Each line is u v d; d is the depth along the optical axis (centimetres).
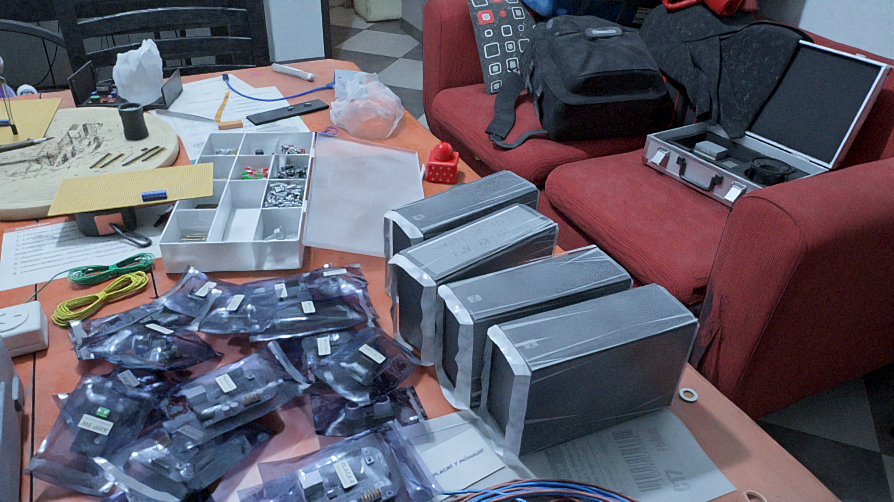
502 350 54.6
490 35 217.2
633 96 184.4
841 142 163.7
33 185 93.8
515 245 68.9
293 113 121.3
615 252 158.9
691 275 142.0
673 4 193.5
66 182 90.5
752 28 177.2
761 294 120.6
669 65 192.0
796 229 112.0
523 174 187.7
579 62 179.4
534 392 54.5
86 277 77.6
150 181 90.9
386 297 78.4
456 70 232.4
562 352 54.7
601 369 56.6
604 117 188.3
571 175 177.1
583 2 213.4
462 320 58.1
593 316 58.7
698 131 187.8
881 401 168.3
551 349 55.0
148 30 153.0
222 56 294.0
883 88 166.4
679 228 154.6
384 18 440.3
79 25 146.1
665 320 58.6
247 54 238.9
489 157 196.7
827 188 117.7
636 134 197.6
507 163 189.2
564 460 59.3
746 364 129.0
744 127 181.5
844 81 162.6
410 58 381.9
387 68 366.4
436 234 71.1
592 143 195.5
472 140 204.4
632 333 57.0
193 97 127.5
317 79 138.5
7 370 59.7
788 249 113.5
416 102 326.2
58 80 309.7
